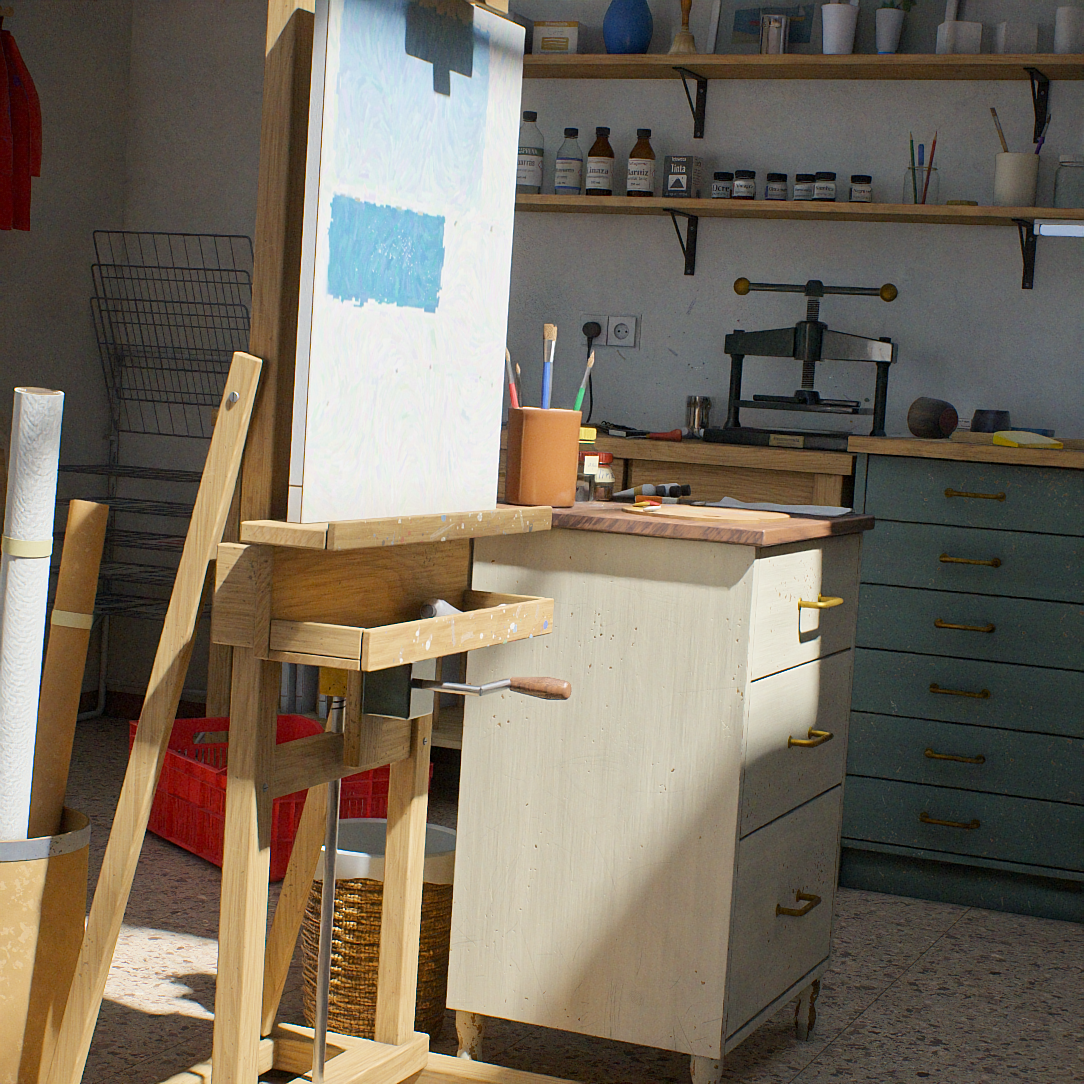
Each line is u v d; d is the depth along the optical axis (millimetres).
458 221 2570
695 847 2767
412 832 2734
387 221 2403
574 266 5170
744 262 5003
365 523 2282
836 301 4921
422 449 2534
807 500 4368
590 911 2828
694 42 4860
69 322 5490
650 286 5097
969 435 4260
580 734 2823
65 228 5439
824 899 3186
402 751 2704
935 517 4147
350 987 3048
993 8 4753
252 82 5496
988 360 4791
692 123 5038
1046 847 4091
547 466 2854
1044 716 4082
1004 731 4113
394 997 2751
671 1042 2791
